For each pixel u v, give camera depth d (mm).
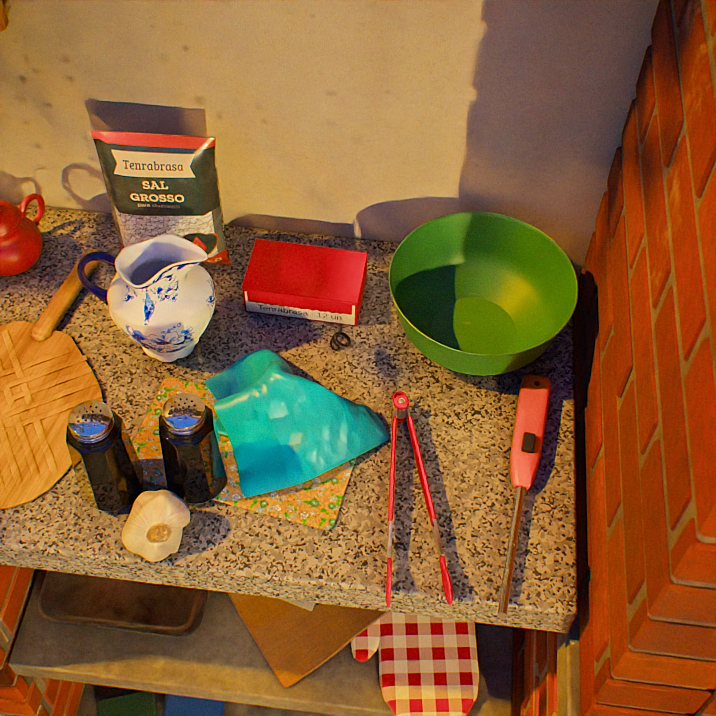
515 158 1105
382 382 1100
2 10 984
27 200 1175
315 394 1010
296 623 1395
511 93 1038
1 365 1097
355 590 961
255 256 1151
